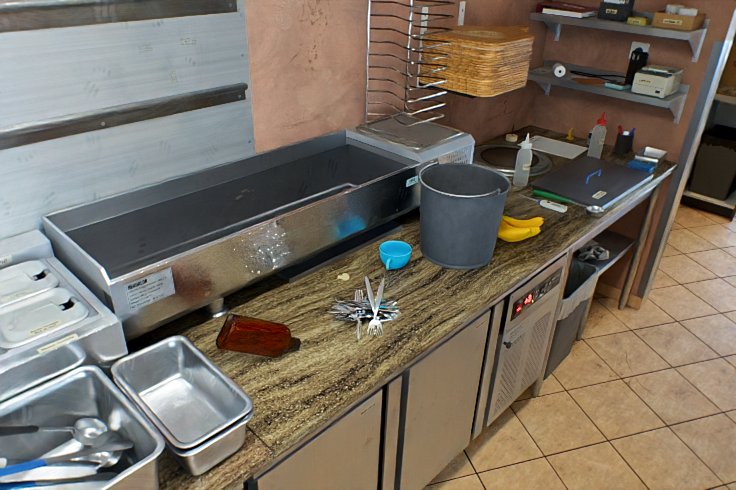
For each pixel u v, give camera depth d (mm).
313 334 1533
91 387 1193
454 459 2256
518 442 2339
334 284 1750
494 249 1968
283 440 1214
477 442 2333
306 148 2038
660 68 2594
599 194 2360
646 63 2652
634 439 2368
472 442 2333
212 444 1103
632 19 2531
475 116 2816
